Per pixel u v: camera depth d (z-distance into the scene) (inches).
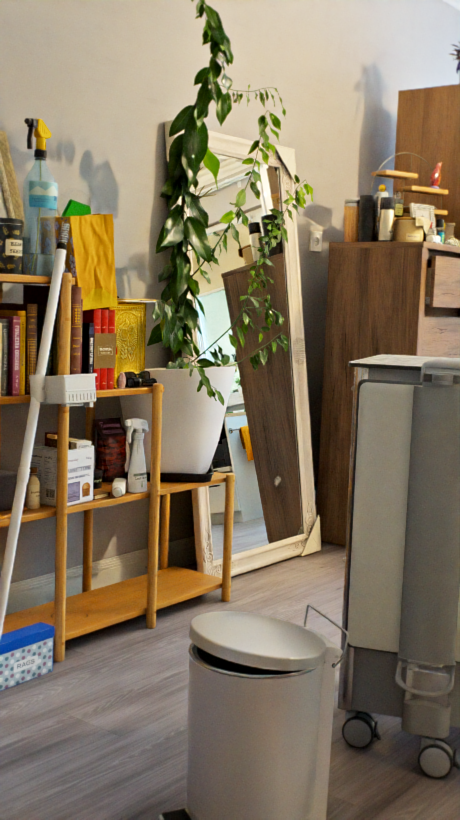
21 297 116.34
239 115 145.83
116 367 110.18
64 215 105.23
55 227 105.73
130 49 126.67
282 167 152.93
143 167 130.67
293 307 153.67
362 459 80.23
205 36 109.39
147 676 101.74
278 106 153.35
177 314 120.49
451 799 78.45
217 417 122.55
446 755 81.26
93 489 112.67
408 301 149.70
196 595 124.30
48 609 114.94
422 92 167.68
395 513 79.74
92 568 129.68
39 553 122.53
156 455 114.08
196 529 134.43
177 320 118.58
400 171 171.19
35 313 99.78
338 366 158.16
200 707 68.57
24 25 112.86
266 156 126.71
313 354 168.22
